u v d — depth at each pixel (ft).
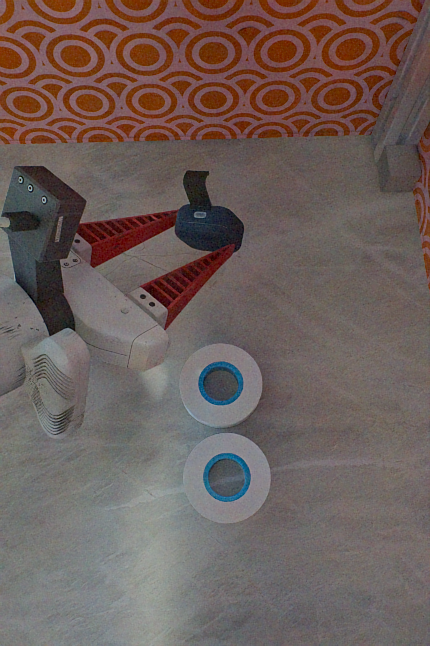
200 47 1.887
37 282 1.237
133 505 1.887
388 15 1.797
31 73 1.970
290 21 1.804
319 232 2.201
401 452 1.943
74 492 1.899
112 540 1.853
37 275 1.221
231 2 1.732
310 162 2.298
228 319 2.090
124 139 2.314
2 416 1.977
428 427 1.970
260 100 2.130
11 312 1.216
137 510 1.882
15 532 1.860
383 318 2.093
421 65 1.816
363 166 2.293
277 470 1.923
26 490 1.901
